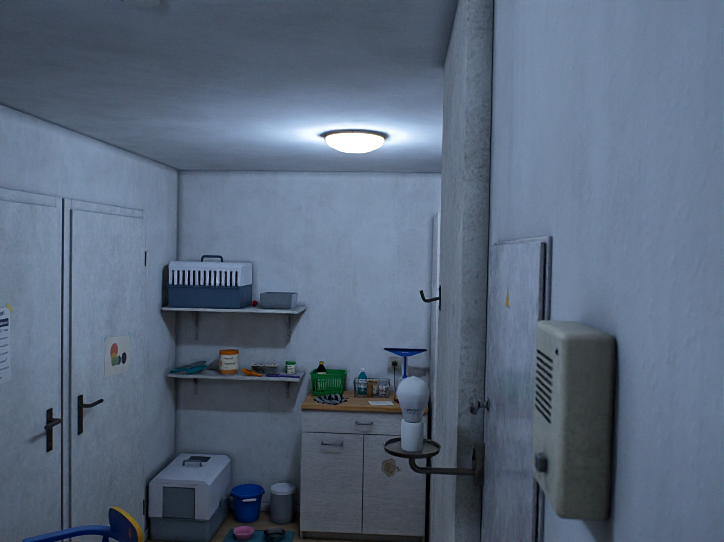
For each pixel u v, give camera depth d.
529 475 0.696
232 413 4.426
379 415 3.930
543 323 0.536
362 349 4.359
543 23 0.729
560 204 0.635
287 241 4.373
